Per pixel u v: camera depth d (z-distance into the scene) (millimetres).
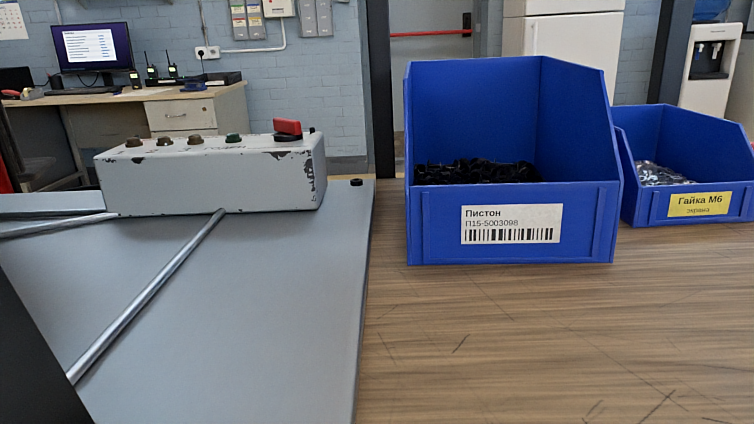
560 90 468
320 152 474
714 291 313
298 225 420
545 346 268
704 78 3117
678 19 514
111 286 333
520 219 346
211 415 215
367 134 3966
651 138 543
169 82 3336
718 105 3189
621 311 297
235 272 343
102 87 3383
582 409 224
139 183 444
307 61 3497
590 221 344
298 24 3407
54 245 404
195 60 3506
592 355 260
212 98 2895
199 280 334
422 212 348
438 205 347
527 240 352
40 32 3451
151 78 3348
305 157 432
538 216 344
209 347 262
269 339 266
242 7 3351
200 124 2950
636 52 3445
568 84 443
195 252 378
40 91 3032
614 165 341
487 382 244
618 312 296
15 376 111
